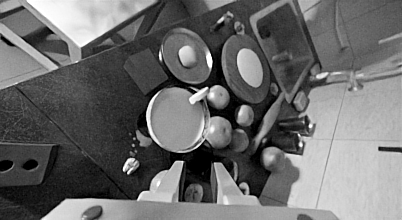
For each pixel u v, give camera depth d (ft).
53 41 3.061
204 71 1.560
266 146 2.024
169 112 0.819
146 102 1.192
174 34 1.407
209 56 1.582
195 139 0.891
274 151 1.771
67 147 0.898
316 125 2.292
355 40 3.170
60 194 0.860
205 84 1.555
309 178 1.706
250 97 1.761
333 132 2.036
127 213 0.189
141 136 1.136
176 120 0.837
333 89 2.797
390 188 1.310
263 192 1.859
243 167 1.724
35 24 2.952
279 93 2.394
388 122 1.777
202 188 1.385
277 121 2.258
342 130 1.991
